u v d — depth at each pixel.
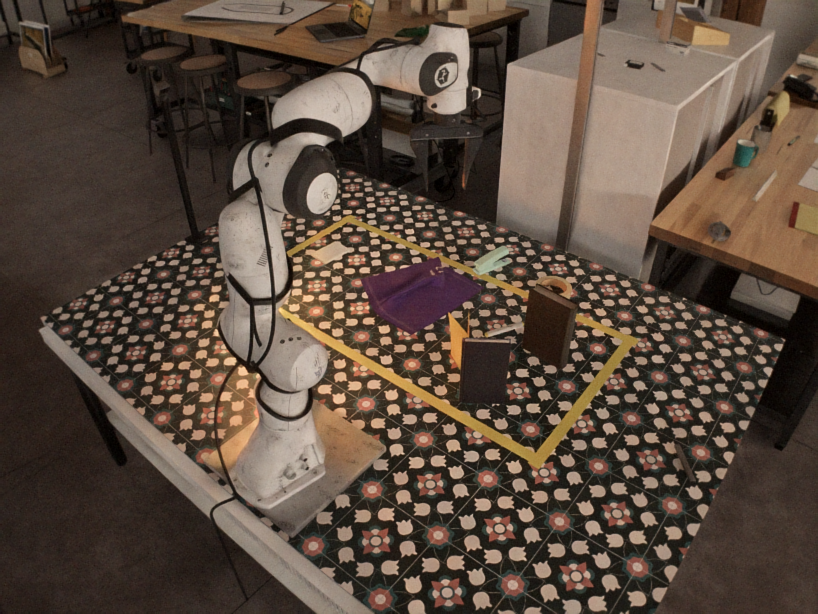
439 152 3.637
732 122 2.968
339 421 1.464
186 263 2.030
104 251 3.418
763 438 2.287
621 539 1.218
